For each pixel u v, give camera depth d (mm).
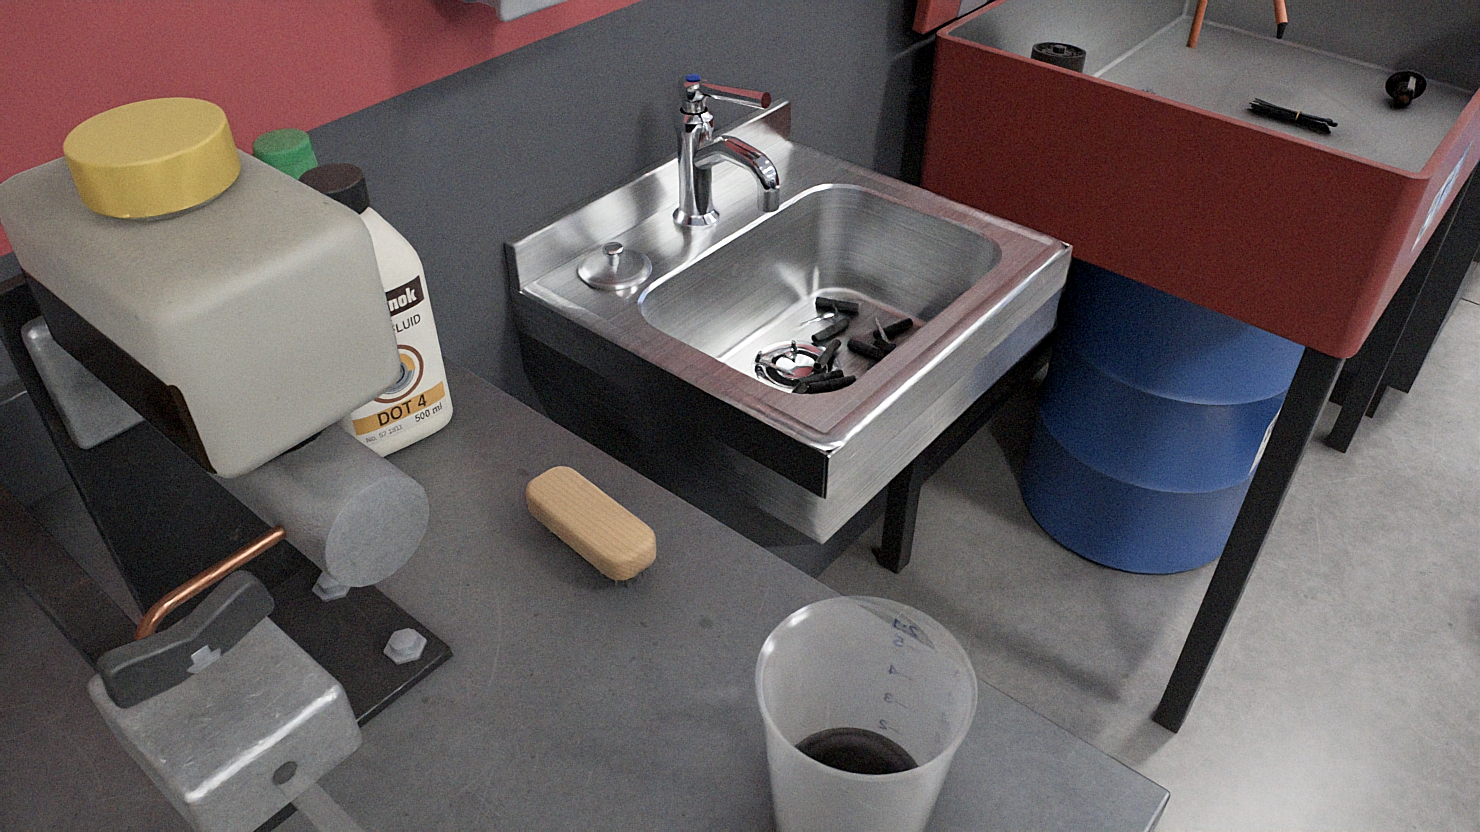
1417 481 2054
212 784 283
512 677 614
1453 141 1097
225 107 726
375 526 418
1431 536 1943
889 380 898
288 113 764
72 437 502
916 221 1124
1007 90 1274
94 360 412
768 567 678
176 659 289
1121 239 1274
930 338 943
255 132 750
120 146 366
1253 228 1164
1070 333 1748
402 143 850
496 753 576
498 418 786
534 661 622
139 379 381
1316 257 1135
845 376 1086
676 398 921
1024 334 1066
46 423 501
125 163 356
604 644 632
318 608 640
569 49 943
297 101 765
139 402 397
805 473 858
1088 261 1318
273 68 741
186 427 372
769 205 1012
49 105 639
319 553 407
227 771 286
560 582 668
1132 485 1761
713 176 1151
